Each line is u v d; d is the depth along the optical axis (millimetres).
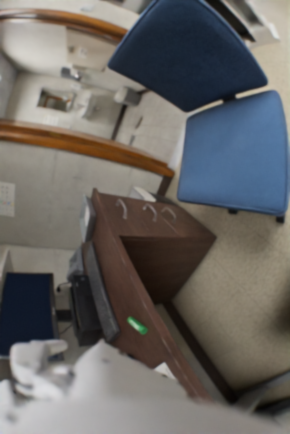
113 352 75
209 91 430
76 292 615
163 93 524
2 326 373
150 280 833
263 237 666
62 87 2112
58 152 921
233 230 841
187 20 172
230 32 167
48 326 488
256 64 229
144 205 950
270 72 519
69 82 2111
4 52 759
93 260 633
